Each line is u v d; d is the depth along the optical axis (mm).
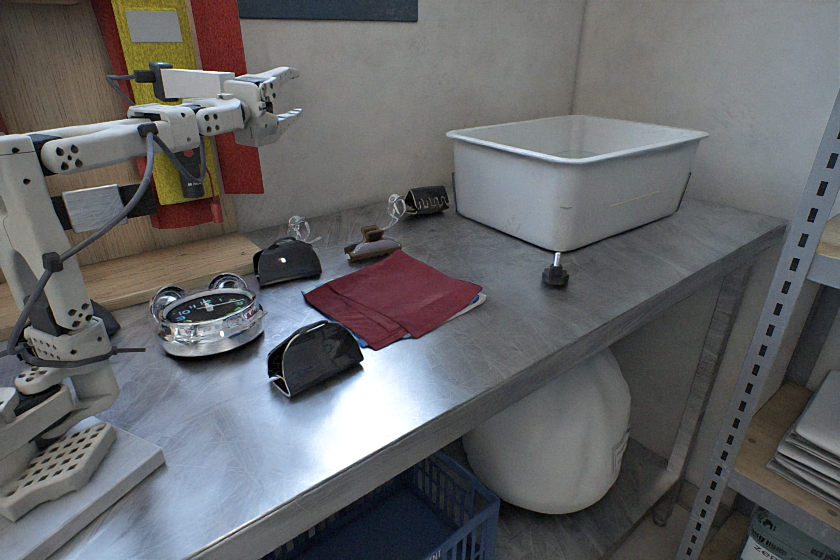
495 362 553
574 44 1304
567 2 1234
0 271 680
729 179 1127
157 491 397
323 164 972
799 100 989
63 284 361
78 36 645
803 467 847
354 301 657
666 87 1179
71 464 377
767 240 939
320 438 449
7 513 348
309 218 988
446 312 639
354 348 538
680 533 1367
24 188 333
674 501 1348
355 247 806
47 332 384
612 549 1124
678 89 1159
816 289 1055
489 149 869
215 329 542
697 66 1115
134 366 546
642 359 1436
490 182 895
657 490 1252
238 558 377
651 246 858
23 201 334
